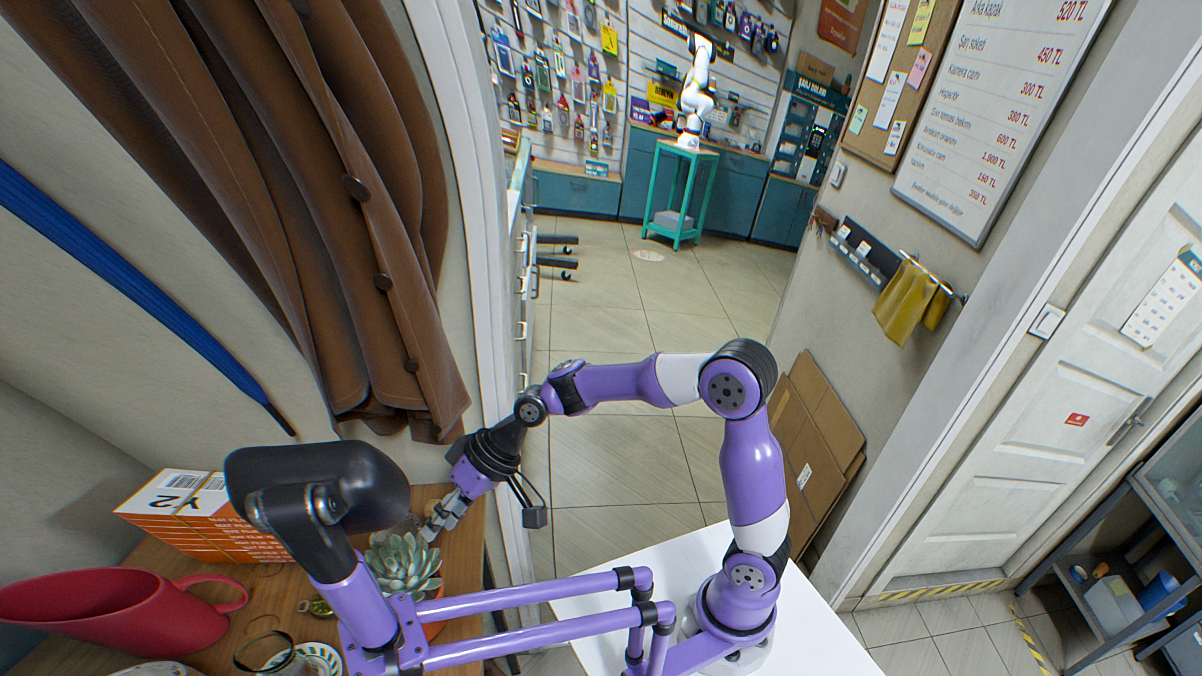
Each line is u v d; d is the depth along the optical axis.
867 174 1.338
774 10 3.015
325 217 0.360
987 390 1.125
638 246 3.533
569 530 1.717
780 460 0.496
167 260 0.452
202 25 0.305
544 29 2.775
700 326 2.937
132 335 0.490
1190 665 2.144
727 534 0.899
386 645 0.286
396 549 0.555
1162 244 0.915
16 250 0.439
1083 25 0.717
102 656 0.482
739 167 3.657
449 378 0.561
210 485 0.532
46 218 0.396
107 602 0.477
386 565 0.551
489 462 0.486
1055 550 2.177
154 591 0.493
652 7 2.837
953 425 1.186
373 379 0.475
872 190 1.332
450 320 0.595
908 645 1.938
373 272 0.401
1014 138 0.854
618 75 3.041
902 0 1.077
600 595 0.739
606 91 3.024
